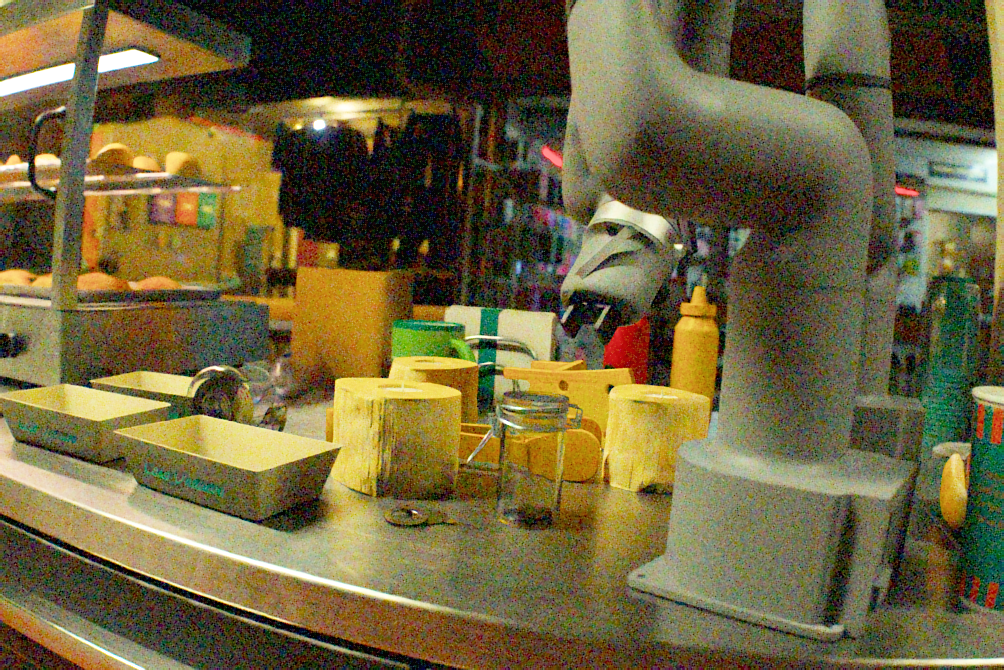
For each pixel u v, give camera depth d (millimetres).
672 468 594
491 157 4794
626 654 334
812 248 363
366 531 466
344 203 5230
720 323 4544
